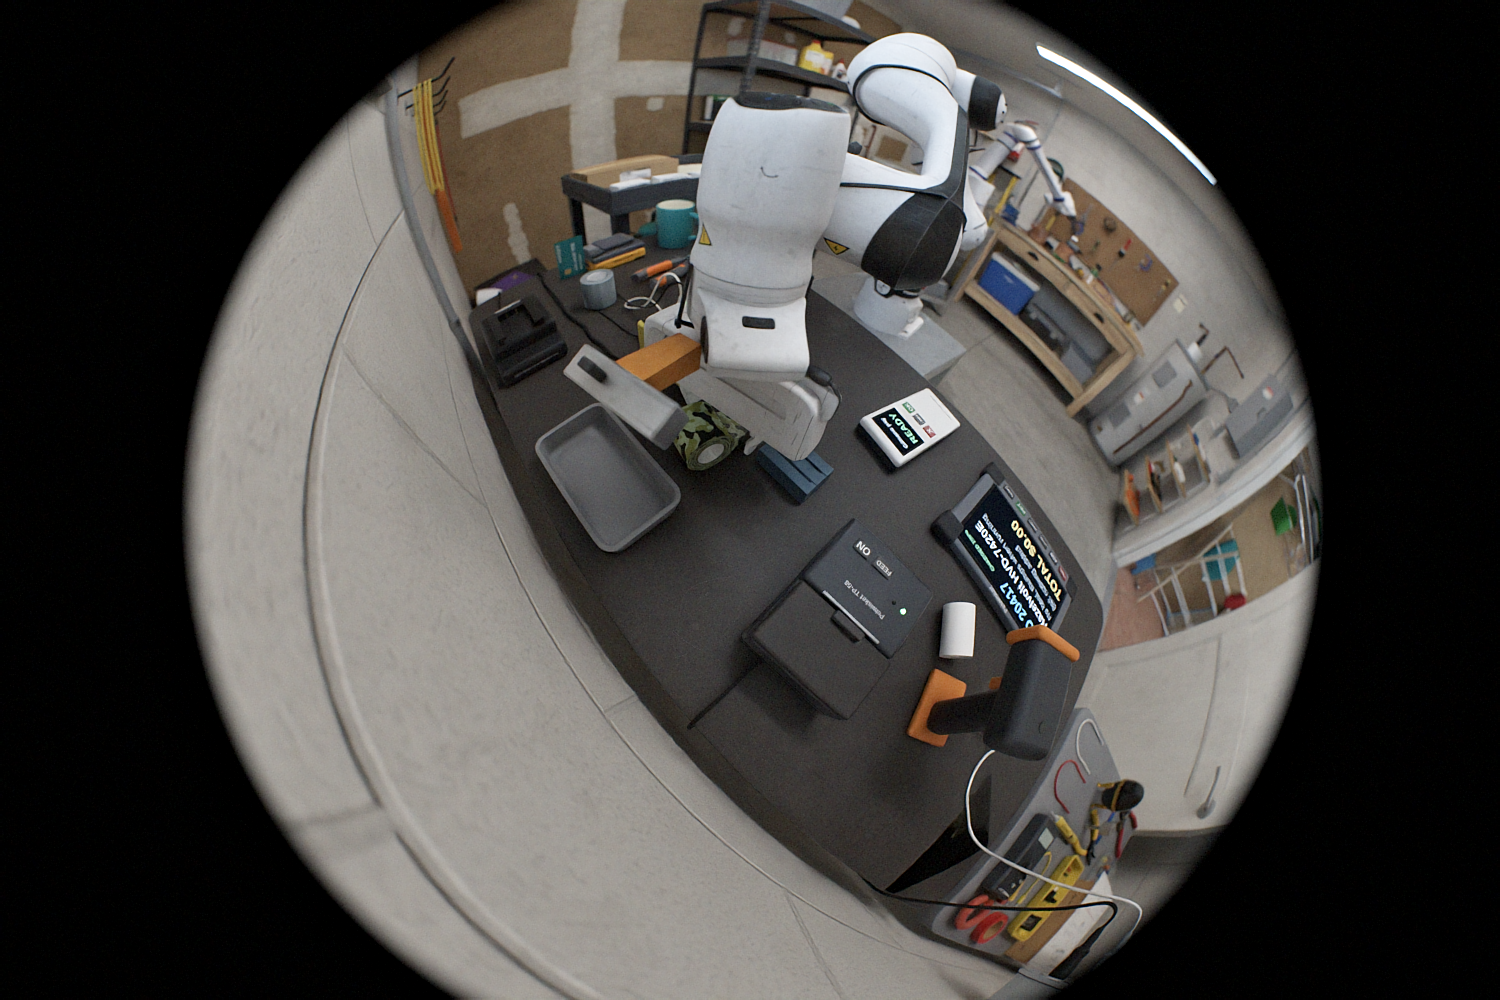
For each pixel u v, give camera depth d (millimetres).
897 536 382
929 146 153
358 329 88
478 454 305
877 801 257
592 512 337
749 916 96
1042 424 1775
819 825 243
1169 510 1047
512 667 135
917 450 408
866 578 293
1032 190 1307
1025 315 1882
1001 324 2311
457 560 143
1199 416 937
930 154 153
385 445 107
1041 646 191
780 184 128
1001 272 1795
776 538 359
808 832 239
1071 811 238
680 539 343
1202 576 1006
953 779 271
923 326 803
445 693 75
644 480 361
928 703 296
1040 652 189
